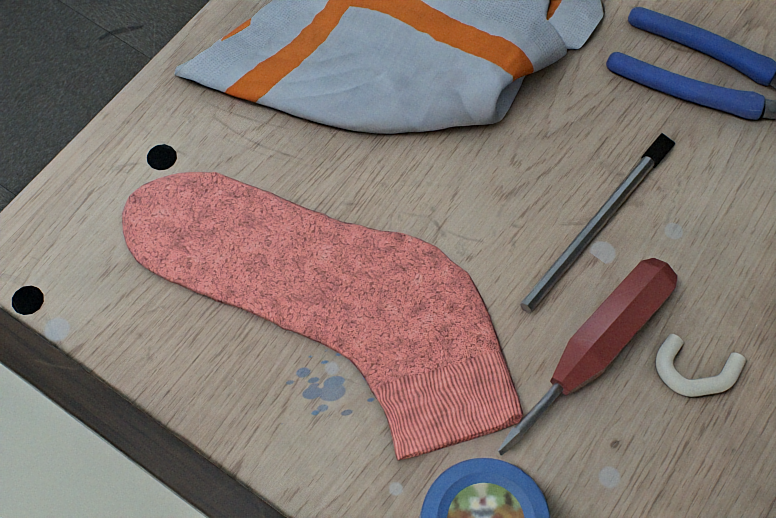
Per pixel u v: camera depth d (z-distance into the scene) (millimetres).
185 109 729
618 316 643
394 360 648
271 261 674
